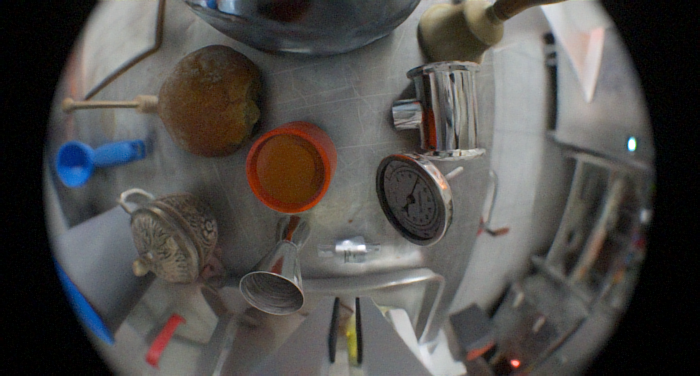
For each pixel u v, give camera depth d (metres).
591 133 0.639
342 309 0.241
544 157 1.149
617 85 0.376
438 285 0.211
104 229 0.109
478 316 1.439
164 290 0.226
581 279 1.078
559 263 1.396
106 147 0.125
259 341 0.170
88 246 0.081
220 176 0.177
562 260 1.416
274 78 0.154
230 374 0.123
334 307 0.070
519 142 1.091
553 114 1.041
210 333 0.266
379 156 0.183
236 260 0.209
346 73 0.158
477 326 1.345
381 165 0.165
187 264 0.121
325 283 0.210
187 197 0.149
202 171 0.173
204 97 0.104
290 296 0.133
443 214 0.119
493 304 1.692
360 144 0.179
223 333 0.135
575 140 0.776
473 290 1.521
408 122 0.149
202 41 0.133
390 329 0.050
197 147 0.122
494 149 1.092
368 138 0.177
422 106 0.137
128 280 0.114
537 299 1.089
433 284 0.222
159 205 0.117
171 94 0.093
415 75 0.131
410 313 0.258
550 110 1.030
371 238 0.210
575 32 0.168
